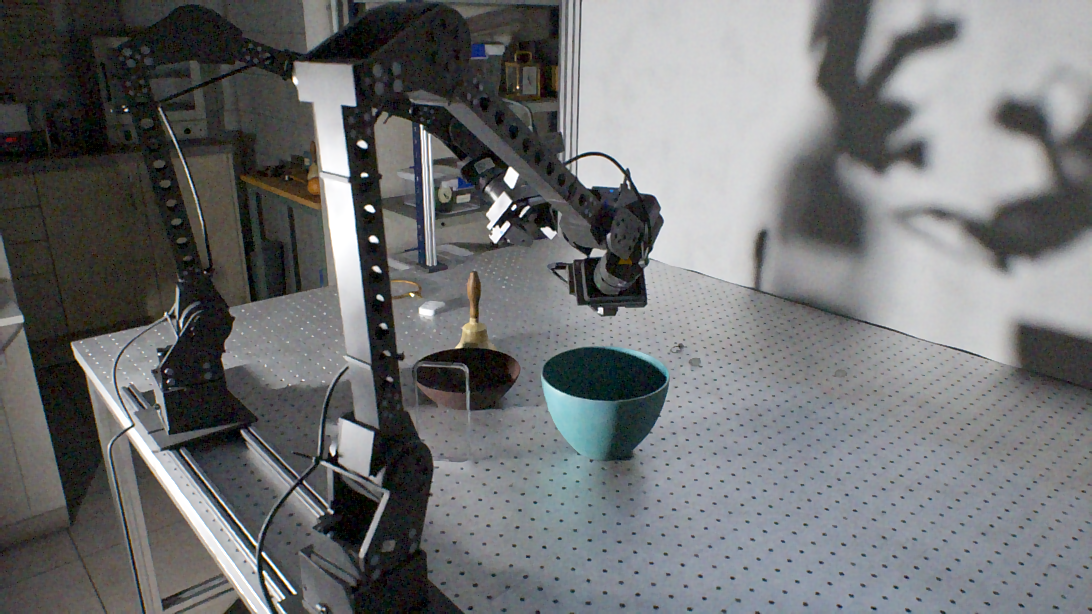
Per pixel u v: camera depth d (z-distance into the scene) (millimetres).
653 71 1896
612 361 1173
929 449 1129
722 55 1742
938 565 885
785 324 1599
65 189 3209
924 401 1274
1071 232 1298
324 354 1430
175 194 1030
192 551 2223
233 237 3731
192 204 3563
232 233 3722
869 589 846
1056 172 1291
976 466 1086
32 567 2151
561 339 1510
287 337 1506
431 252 1910
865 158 1539
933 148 1440
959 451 1125
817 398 1287
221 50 1003
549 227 1256
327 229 2707
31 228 3166
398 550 730
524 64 2602
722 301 1729
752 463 1088
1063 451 1127
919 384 1335
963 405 1262
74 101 3638
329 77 592
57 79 3570
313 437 1144
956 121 1396
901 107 1465
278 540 916
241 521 916
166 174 1017
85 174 3243
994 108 1344
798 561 889
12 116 3168
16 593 2053
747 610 814
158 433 1098
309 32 2481
